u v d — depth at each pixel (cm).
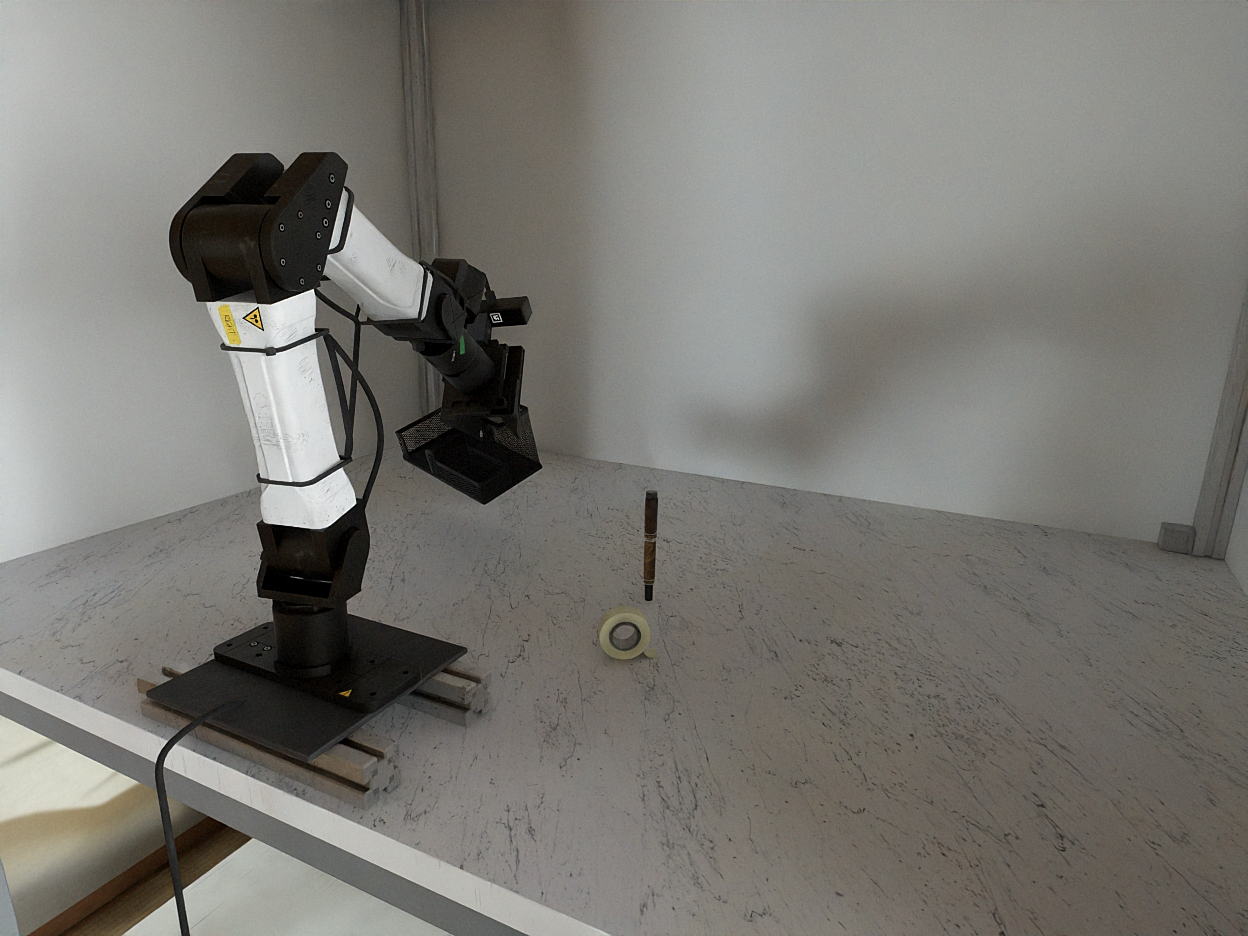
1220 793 64.7
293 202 57.3
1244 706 77.5
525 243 160.2
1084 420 122.8
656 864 56.1
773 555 114.2
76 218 108.8
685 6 135.0
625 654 84.0
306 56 138.2
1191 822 61.3
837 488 143.1
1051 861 57.0
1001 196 120.7
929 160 123.9
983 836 59.4
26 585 99.4
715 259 143.2
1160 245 113.3
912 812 61.8
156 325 120.9
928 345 130.4
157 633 87.9
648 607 96.6
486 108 156.9
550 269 159.0
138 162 115.2
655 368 153.8
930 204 125.3
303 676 68.7
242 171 60.9
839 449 141.3
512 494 140.3
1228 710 76.8
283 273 57.0
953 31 118.4
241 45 127.0
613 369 158.0
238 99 127.9
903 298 130.4
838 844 58.3
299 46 136.7
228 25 124.6
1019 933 50.9
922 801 63.1
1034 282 121.4
